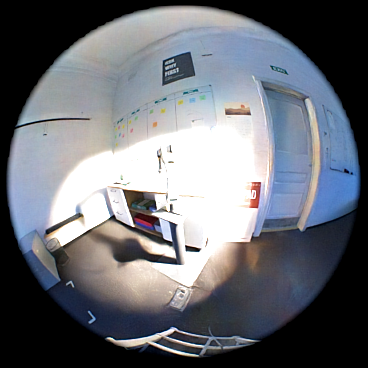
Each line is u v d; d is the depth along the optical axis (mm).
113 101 1428
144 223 1297
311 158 605
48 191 534
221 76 729
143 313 272
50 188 574
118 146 1596
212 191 1157
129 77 1133
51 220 513
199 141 1075
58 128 557
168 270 781
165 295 498
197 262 869
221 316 234
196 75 826
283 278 317
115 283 509
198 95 911
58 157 687
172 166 619
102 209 1540
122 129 1464
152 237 1312
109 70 885
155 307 359
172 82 960
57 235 546
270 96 666
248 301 294
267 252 741
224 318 207
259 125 780
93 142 1290
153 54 809
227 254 917
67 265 366
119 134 1518
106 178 1652
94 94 946
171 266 833
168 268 807
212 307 347
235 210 1069
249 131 845
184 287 568
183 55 712
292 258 456
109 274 591
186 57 720
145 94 1146
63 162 791
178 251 776
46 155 460
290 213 927
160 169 897
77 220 929
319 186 497
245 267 675
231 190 1071
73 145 921
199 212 851
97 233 1217
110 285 461
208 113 945
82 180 1164
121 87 1265
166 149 635
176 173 1300
